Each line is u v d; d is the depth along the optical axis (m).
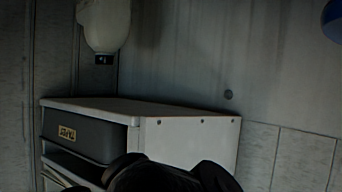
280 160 0.536
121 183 0.054
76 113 0.571
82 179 0.588
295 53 0.478
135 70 0.793
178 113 0.517
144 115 0.453
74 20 0.720
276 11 0.485
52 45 0.710
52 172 0.686
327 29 0.085
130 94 0.826
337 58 0.429
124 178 0.054
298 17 0.459
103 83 0.837
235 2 0.540
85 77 0.796
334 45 0.428
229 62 0.578
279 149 0.534
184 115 0.492
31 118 0.730
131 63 0.801
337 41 0.099
